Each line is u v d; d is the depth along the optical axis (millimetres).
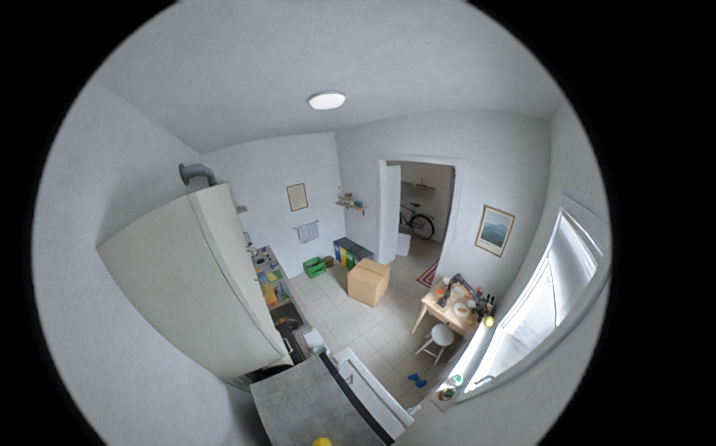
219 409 328
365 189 2515
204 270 316
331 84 693
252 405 550
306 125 1757
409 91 717
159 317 281
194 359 382
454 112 853
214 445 173
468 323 1093
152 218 213
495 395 217
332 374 494
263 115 1070
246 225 2497
